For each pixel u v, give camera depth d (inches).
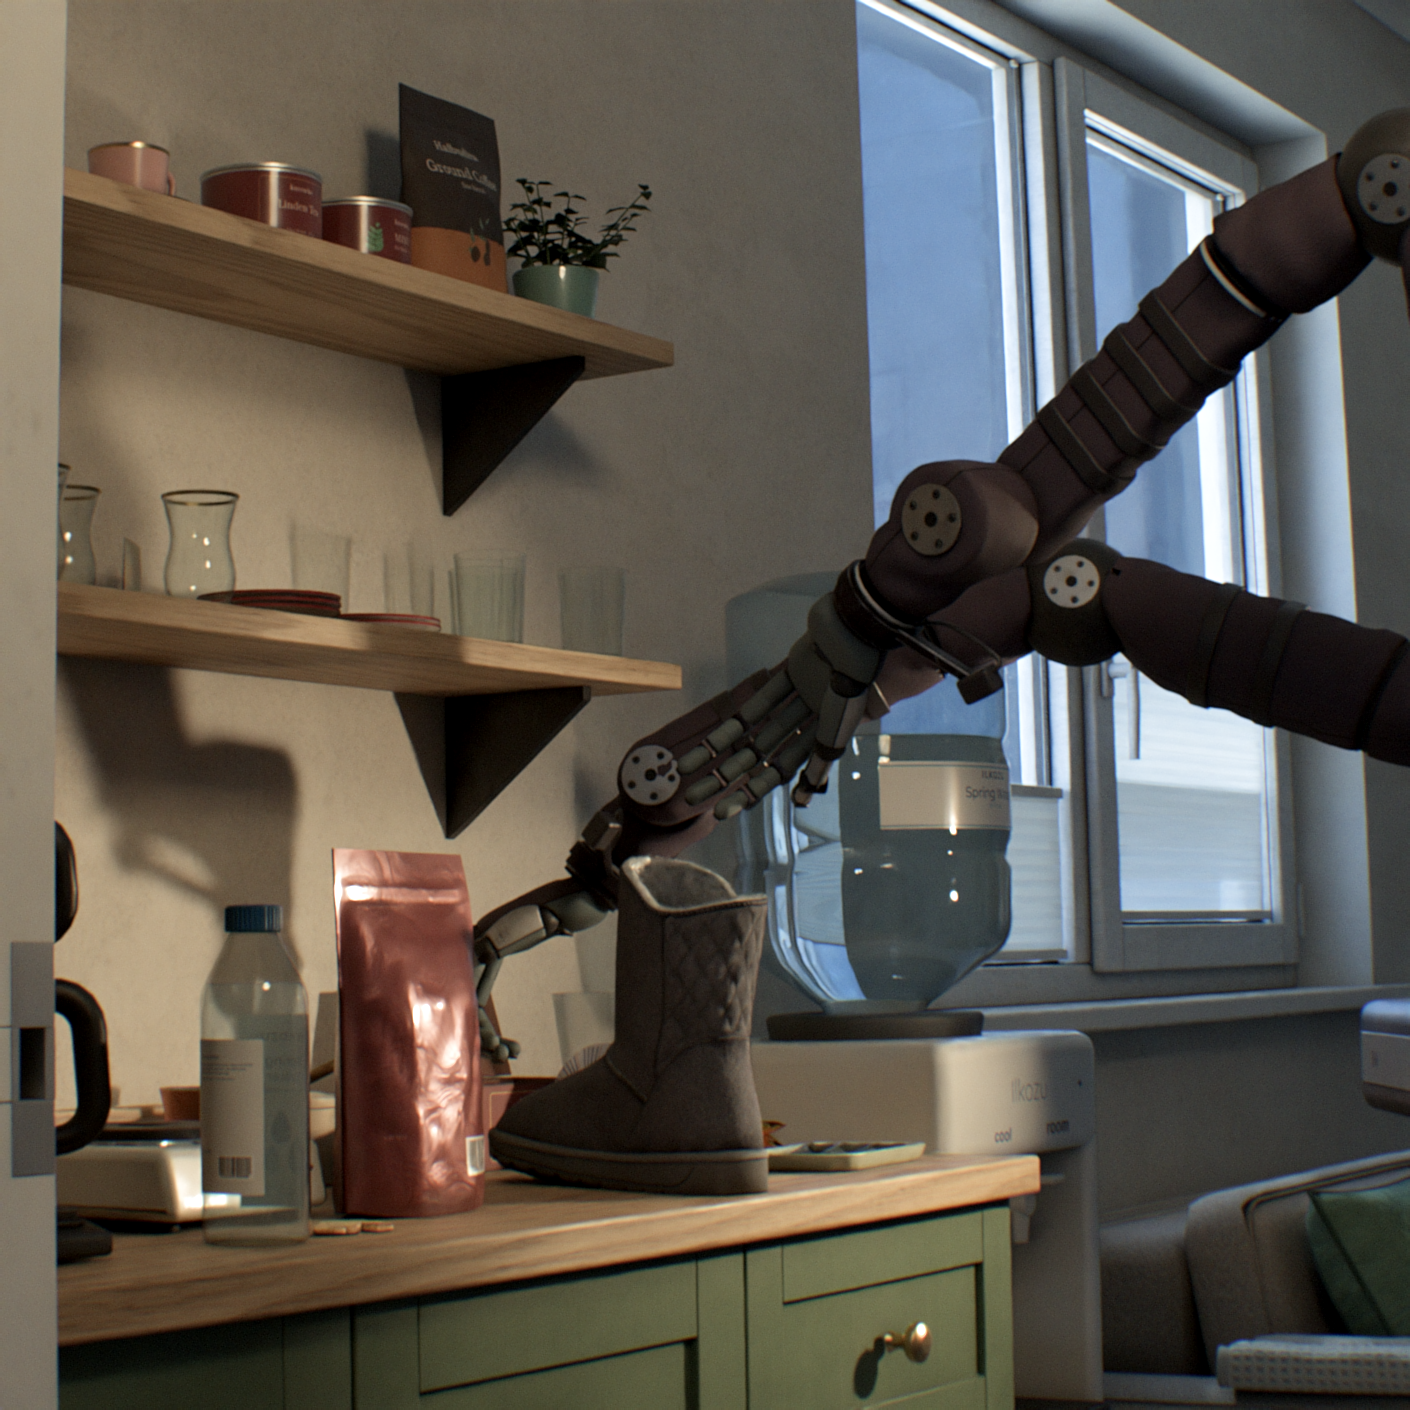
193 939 89.99
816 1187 81.69
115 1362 59.69
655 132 116.91
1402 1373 108.44
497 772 99.90
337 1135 74.34
